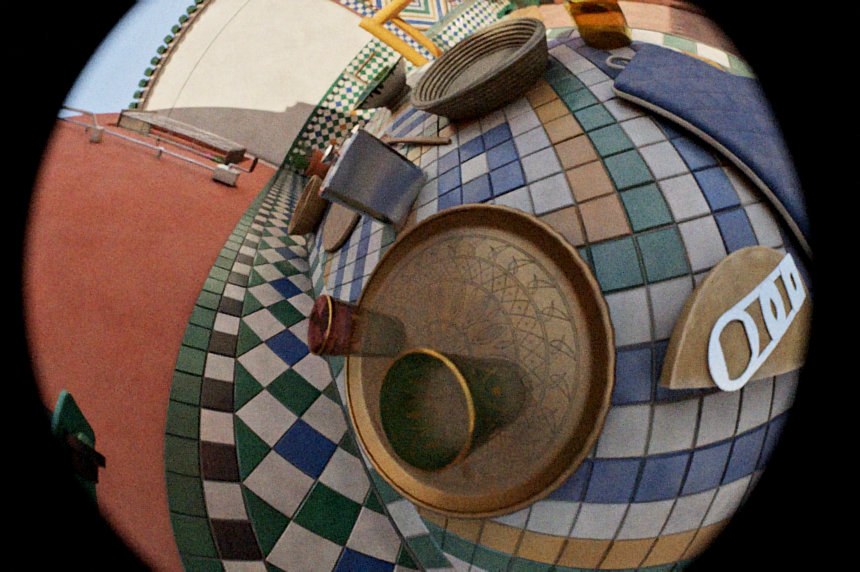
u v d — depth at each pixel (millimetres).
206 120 1240
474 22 1366
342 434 289
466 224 206
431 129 319
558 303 131
